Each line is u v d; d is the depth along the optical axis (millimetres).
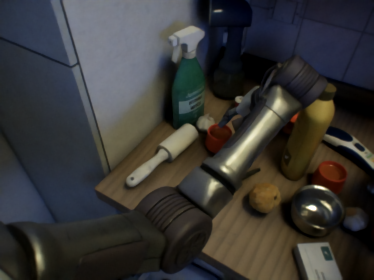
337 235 658
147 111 806
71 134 715
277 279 598
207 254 630
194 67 747
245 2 782
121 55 636
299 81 502
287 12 862
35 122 781
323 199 681
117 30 598
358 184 745
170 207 437
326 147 824
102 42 577
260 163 788
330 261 591
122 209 725
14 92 734
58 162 876
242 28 818
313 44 890
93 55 571
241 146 483
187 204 449
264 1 888
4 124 913
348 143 784
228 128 789
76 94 590
